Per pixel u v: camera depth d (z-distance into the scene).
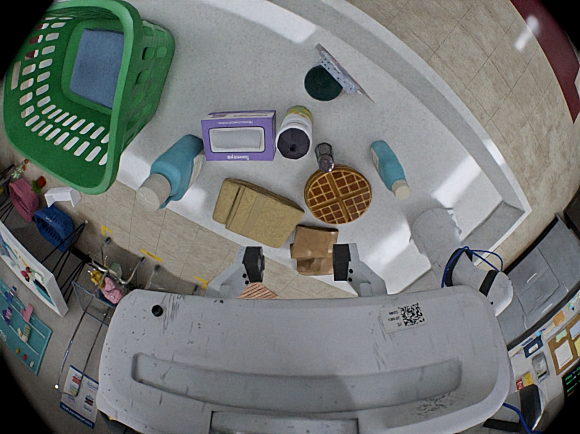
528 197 1.544
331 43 0.459
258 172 0.669
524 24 0.688
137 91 0.367
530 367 1.408
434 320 0.093
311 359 0.087
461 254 0.556
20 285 1.317
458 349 0.079
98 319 1.858
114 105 0.294
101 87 0.446
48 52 0.331
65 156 0.403
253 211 0.700
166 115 0.566
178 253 2.078
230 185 0.652
